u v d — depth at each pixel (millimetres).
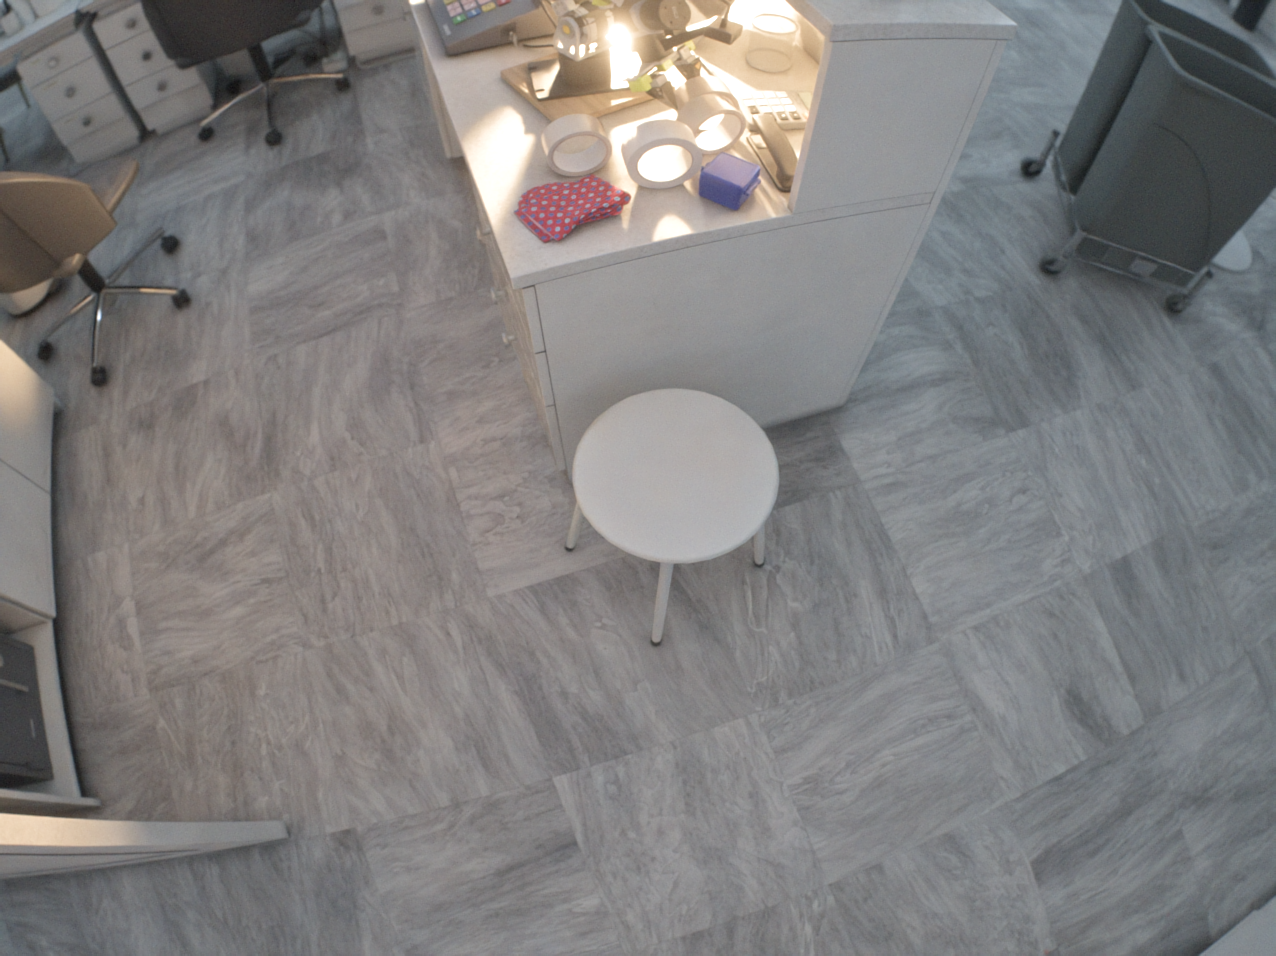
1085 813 1401
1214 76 1320
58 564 1611
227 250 2010
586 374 1301
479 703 1516
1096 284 1990
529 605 1600
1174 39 1273
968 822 1409
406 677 1534
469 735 1489
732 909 1349
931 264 1986
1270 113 1321
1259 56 1323
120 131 2161
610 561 1640
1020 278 1981
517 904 1349
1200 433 1791
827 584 1622
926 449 1753
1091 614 1589
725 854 1396
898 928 1321
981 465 1738
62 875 1289
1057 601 1603
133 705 1480
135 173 1583
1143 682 1518
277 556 1634
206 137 2221
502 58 1224
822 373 1593
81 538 1641
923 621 1588
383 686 1525
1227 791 1392
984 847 1385
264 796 1417
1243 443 1783
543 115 1147
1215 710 1479
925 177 1048
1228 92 1343
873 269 1263
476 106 1161
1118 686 1517
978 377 1838
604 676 1543
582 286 1072
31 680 1366
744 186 1014
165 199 2126
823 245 1153
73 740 1432
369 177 2115
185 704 1489
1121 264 1857
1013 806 1418
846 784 1451
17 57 1975
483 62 1220
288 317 1900
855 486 1713
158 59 1948
